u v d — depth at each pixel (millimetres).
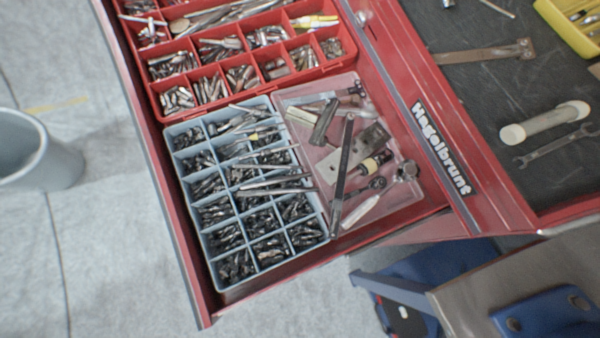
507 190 361
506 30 452
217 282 430
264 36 564
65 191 1340
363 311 1268
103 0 532
